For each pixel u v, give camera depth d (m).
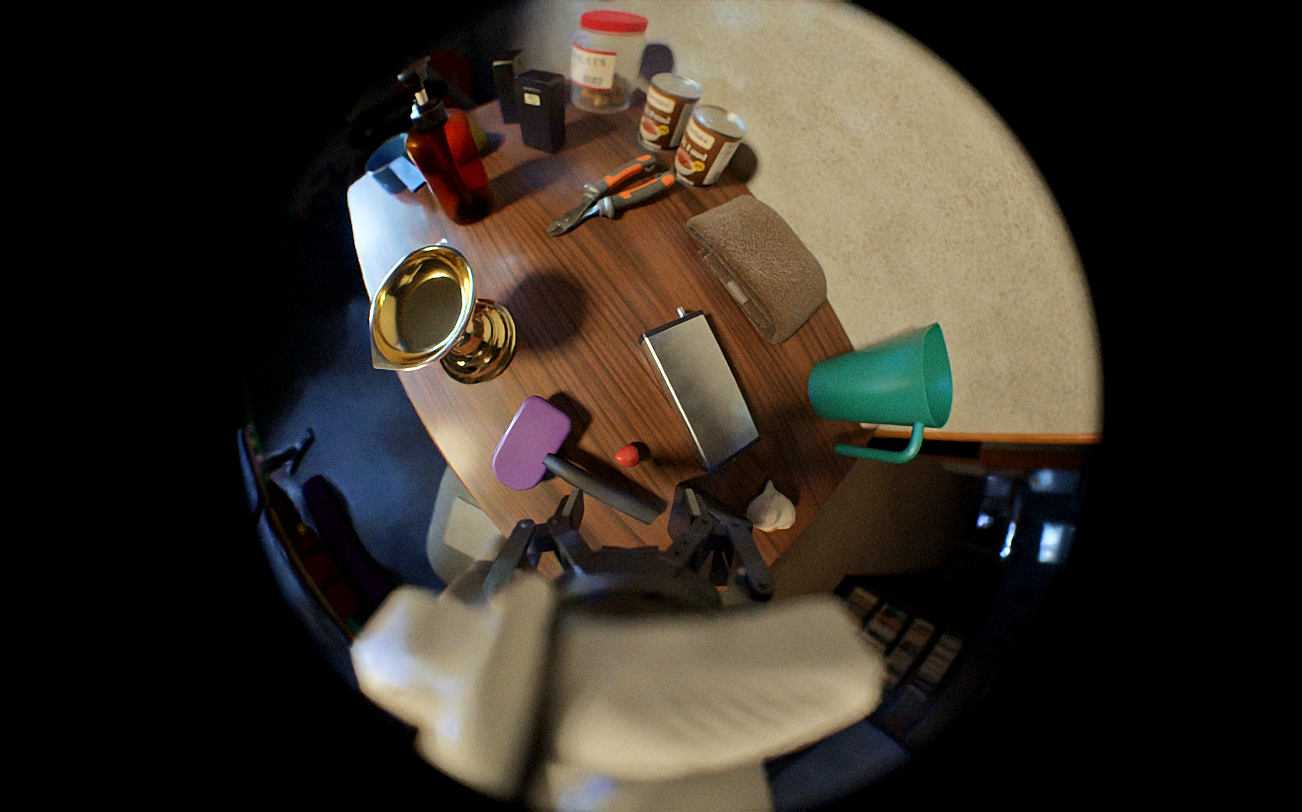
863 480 1.353
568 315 0.275
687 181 0.315
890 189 0.205
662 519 0.293
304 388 0.521
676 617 0.067
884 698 0.561
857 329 0.392
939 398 0.230
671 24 0.175
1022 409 0.174
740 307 0.336
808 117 0.211
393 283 0.132
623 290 0.293
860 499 1.343
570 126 0.278
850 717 0.572
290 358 0.474
